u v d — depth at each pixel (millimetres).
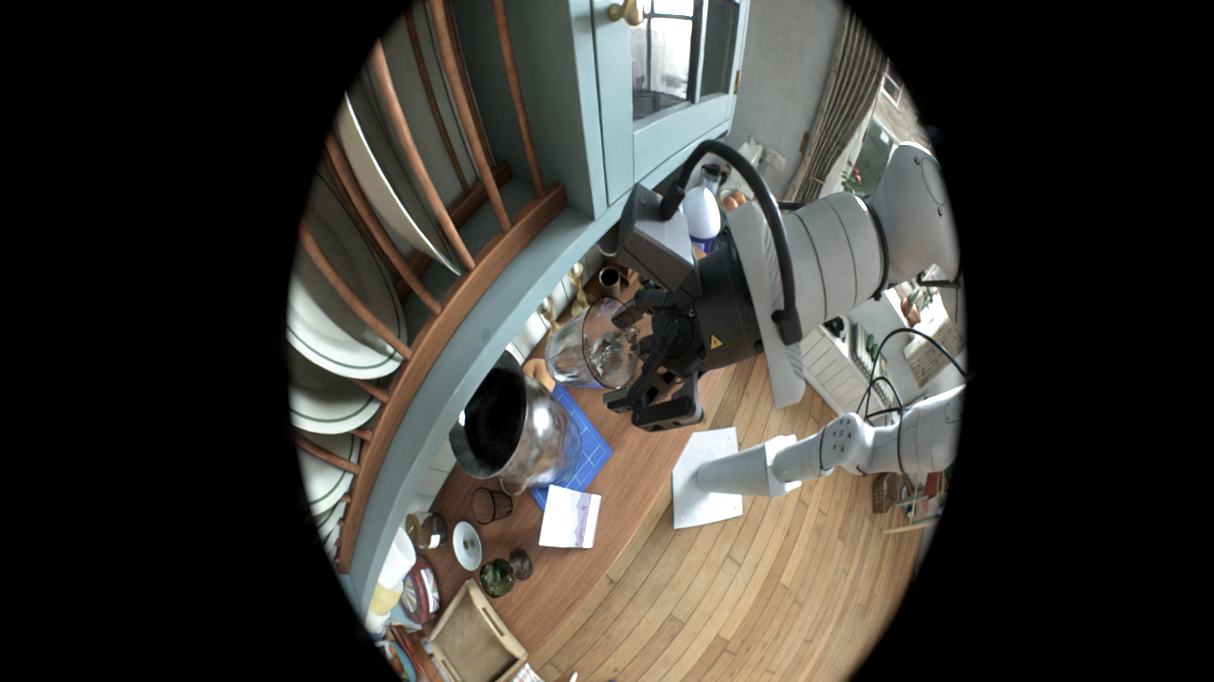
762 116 909
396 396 126
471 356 163
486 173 137
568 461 412
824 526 970
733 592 929
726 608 889
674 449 513
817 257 96
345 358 61
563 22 81
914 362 600
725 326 139
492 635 296
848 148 582
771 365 94
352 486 79
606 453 512
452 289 162
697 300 148
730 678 632
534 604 361
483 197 252
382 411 116
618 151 189
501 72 139
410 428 136
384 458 121
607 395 218
